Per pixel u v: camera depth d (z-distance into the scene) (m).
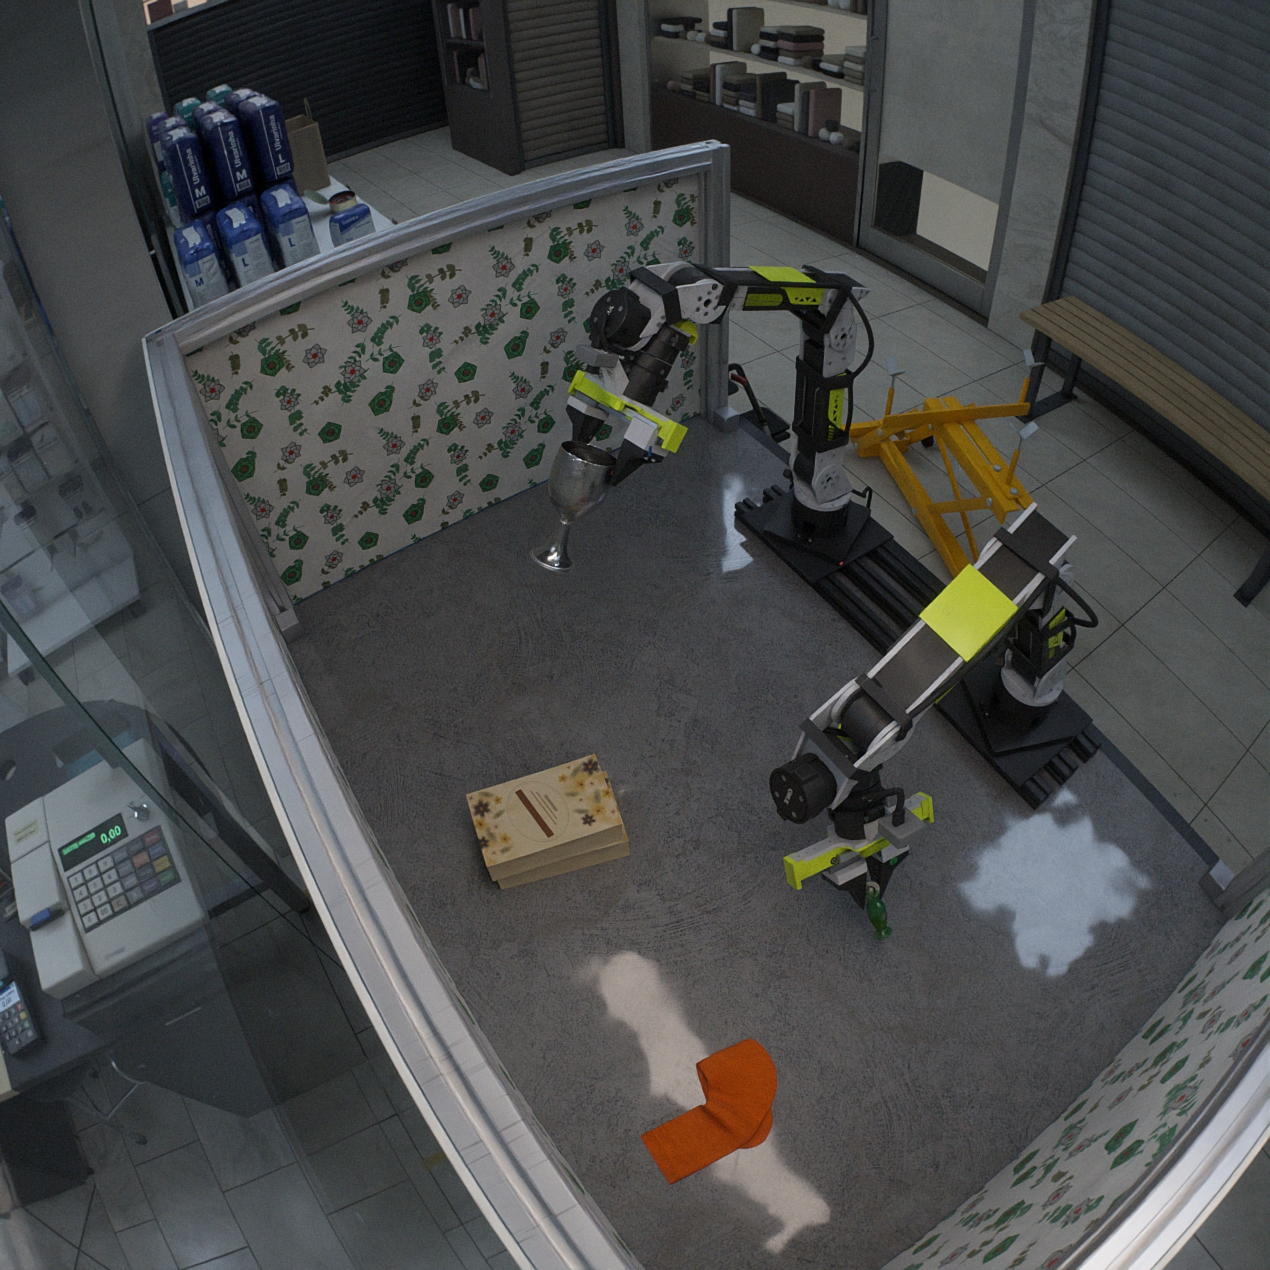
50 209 0.785
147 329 1.012
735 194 4.521
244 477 1.166
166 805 1.125
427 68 5.531
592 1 4.243
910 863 1.057
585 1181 0.825
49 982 0.927
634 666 1.277
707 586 1.370
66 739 1.033
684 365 1.540
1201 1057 0.547
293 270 0.979
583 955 1.005
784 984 0.968
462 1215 1.478
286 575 1.338
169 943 1.029
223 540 0.643
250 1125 1.583
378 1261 1.396
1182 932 0.946
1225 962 0.756
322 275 0.996
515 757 1.187
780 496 1.444
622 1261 0.324
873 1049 0.907
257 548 1.221
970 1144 0.816
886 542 1.375
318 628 1.354
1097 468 2.859
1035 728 1.112
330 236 2.451
